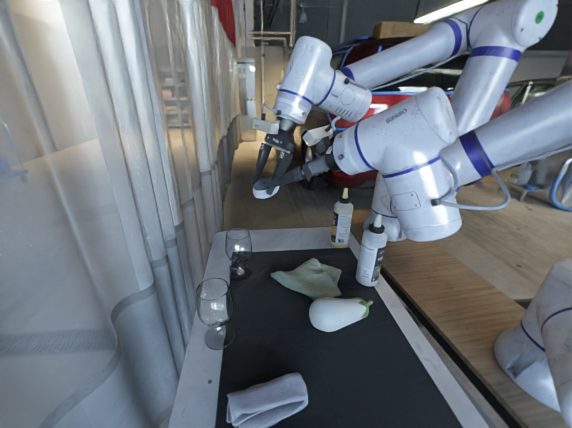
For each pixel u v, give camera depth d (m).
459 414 0.458
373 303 0.692
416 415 0.456
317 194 3.365
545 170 3.086
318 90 0.664
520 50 0.745
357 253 0.902
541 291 0.564
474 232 2.491
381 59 0.822
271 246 0.940
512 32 0.717
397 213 0.494
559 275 0.522
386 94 2.277
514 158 0.468
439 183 0.437
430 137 0.404
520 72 9.486
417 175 0.436
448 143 0.410
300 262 0.853
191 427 0.439
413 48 0.829
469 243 2.314
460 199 3.227
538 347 0.560
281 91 0.666
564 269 0.525
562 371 0.413
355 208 2.978
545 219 2.742
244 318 0.646
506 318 0.762
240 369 0.529
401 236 1.140
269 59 8.619
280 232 1.031
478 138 0.490
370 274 0.729
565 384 0.397
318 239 0.984
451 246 2.269
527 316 0.593
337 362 0.543
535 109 0.435
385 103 2.293
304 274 0.763
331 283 0.731
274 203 3.100
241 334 0.604
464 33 0.829
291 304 0.688
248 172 4.226
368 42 2.385
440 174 0.438
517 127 0.448
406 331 0.613
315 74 0.642
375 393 0.488
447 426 0.441
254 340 0.590
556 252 2.191
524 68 9.438
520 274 1.931
